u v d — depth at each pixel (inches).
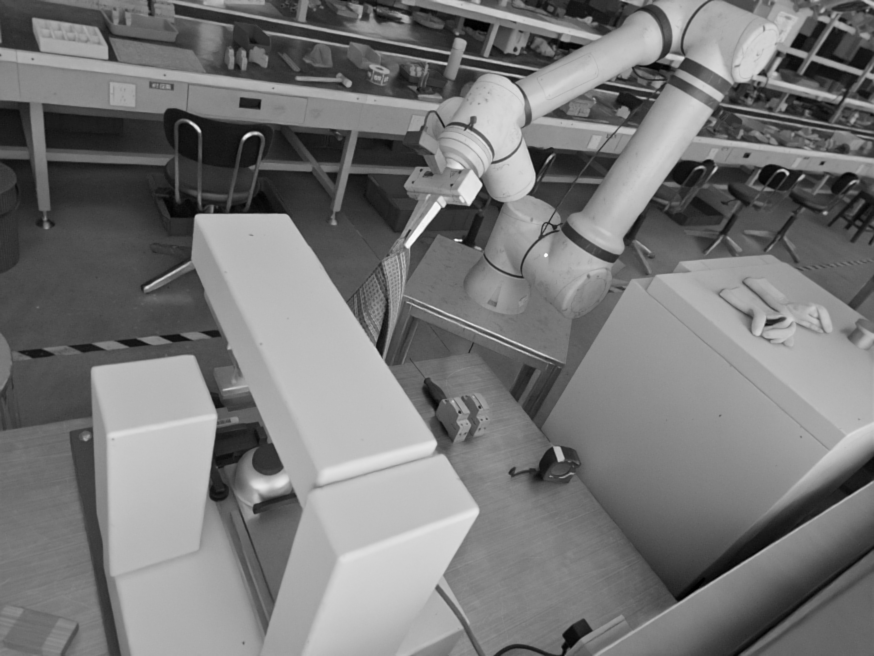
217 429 36.71
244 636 27.10
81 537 34.05
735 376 41.92
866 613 11.00
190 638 26.36
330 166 134.86
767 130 202.53
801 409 38.59
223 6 122.25
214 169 91.28
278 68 105.01
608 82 187.69
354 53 120.48
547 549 43.32
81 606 31.37
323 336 24.74
